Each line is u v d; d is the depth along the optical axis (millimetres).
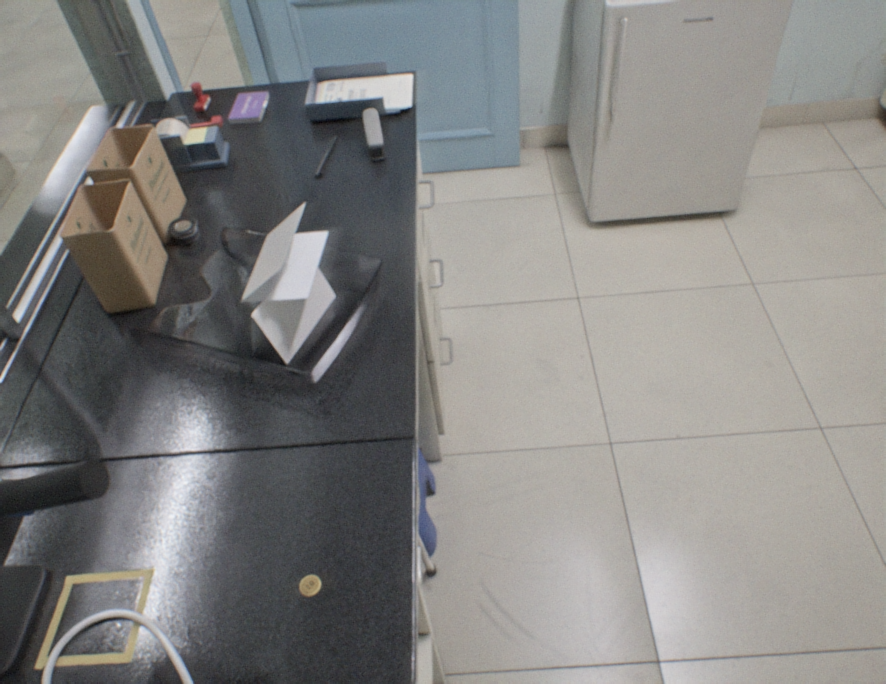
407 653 768
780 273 2442
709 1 2055
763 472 1931
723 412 2073
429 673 1268
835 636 1632
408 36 2571
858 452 1949
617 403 2125
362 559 846
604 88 2245
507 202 2832
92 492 599
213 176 1427
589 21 2345
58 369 1097
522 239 2671
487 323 2390
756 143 2972
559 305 2421
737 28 2117
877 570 1727
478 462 2023
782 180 2789
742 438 2008
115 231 1064
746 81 2244
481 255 2628
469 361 2282
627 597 1730
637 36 2125
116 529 899
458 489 1969
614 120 2281
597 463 1990
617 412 2103
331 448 957
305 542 866
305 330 1089
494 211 2799
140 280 1134
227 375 1061
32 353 1125
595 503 1907
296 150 1469
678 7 2065
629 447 2017
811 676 1579
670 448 2005
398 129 1493
